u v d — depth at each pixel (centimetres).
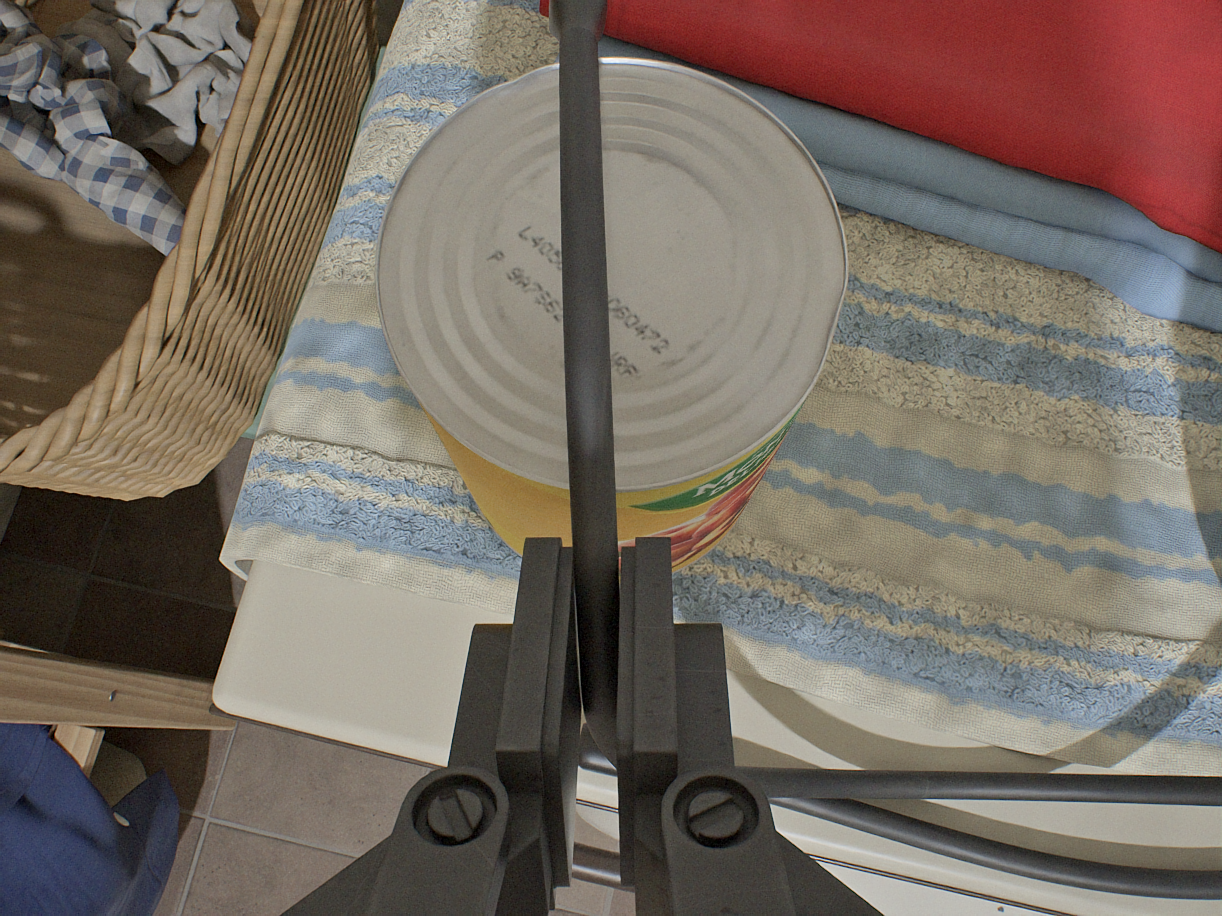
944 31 28.0
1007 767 24.8
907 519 26.0
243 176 54.8
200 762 106.3
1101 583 25.5
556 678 12.9
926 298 27.6
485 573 25.7
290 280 70.1
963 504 26.1
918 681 24.9
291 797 105.3
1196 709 24.7
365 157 29.3
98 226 74.9
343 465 26.4
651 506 17.3
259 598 25.9
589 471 14.1
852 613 25.4
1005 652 25.1
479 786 12.0
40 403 71.2
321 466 26.4
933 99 26.5
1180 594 25.5
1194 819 24.4
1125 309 27.5
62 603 110.7
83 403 48.4
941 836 23.8
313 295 28.4
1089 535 25.9
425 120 29.1
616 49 28.0
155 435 56.6
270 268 64.4
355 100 74.8
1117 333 27.4
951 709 24.7
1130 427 26.6
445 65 29.6
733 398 16.3
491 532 26.0
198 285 52.2
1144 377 27.0
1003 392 26.9
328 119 68.2
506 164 17.4
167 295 49.9
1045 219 26.7
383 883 10.8
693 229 17.0
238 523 26.7
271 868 103.5
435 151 17.5
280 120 57.6
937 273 27.8
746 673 25.1
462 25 29.9
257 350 66.3
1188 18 28.1
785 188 17.3
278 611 25.9
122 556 112.1
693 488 16.7
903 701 24.8
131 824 86.5
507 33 29.9
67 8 80.1
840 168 27.3
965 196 26.8
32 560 112.2
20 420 70.9
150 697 86.3
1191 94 27.5
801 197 17.2
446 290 16.8
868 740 25.0
